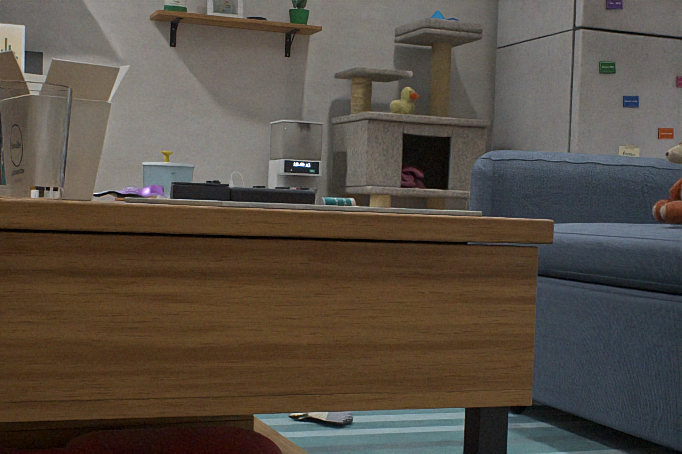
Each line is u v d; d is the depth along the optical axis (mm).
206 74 4590
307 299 913
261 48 4672
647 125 4496
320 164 4515
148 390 868
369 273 933
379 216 923
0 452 1215
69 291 844
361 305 931
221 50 4610
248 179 4670
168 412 874
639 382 1936
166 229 859
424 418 2283
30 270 833
